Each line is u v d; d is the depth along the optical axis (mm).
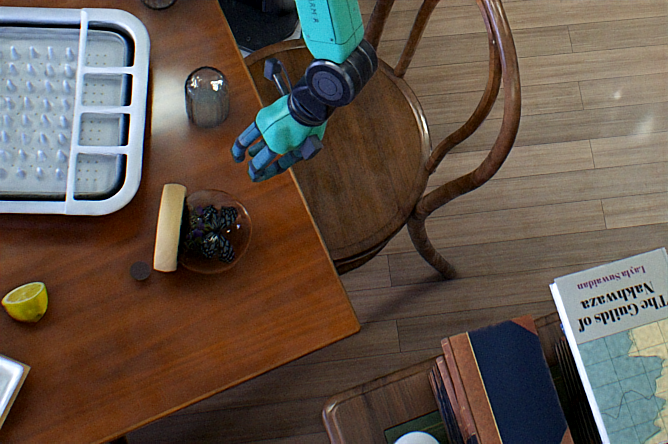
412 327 3016
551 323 2269
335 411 2177
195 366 2205
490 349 2050
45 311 2207
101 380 2180
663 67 3306
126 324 2215
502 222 3124
